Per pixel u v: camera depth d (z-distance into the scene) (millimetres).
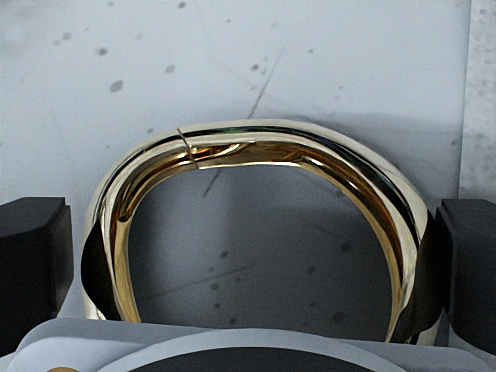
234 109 224
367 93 223
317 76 225
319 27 228
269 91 225
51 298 186
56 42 231
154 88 227
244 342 99
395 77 224
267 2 230
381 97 223
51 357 109
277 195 218
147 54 229
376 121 221
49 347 108
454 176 217
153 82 227
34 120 226
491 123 218
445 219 192
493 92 220
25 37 232
